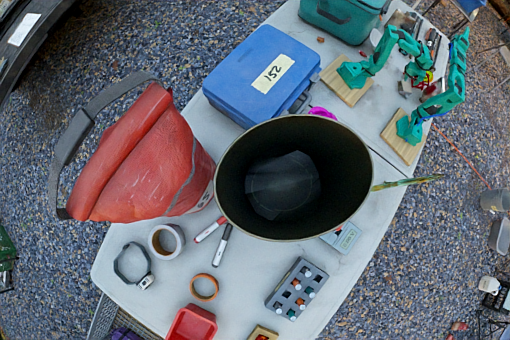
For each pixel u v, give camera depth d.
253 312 0.591
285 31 0.713
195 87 1.418
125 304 0.543
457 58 0.477
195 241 0.584
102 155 0.230
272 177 0.553
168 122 0.291
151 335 0.910
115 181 0.264
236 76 0.537
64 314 1.058
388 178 0.686
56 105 1.267
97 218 0.268
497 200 1.358
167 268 0.580
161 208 0.315
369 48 0.745
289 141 0.494
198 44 1.454
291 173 0.557
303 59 0.563
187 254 0.593
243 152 0.417
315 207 0.516
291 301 0.573
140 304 0.551
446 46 0.822
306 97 0.632
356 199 0.380
